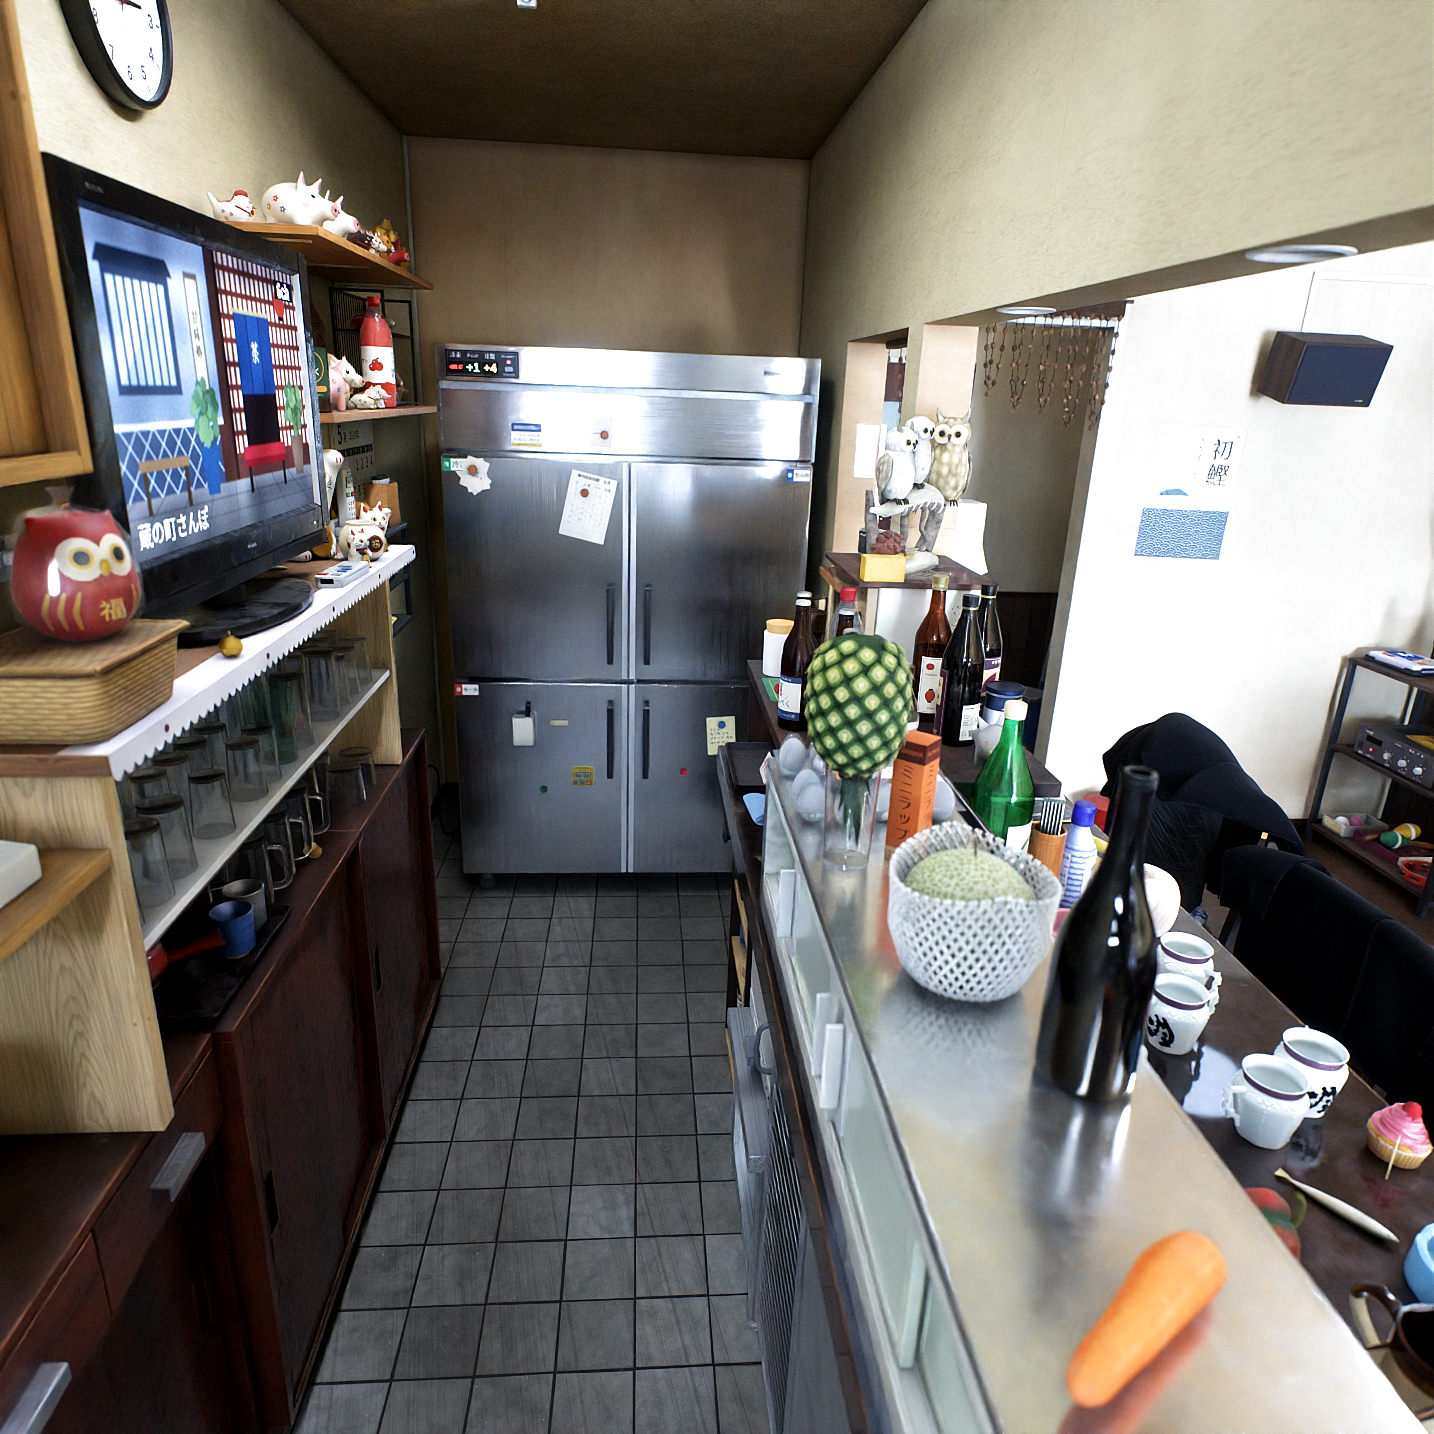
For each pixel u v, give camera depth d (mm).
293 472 1717
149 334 1209
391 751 2389
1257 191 1005
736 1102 2264
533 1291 2029
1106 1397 561
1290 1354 627
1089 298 1547
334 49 2655
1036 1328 638
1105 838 2029
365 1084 2208
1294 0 951
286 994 1643
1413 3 804
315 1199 1804
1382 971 1668
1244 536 3917
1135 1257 695
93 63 1527
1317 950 1826
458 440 3026
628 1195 2279
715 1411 1805
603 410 3031
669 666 3316
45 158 985
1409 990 1596
